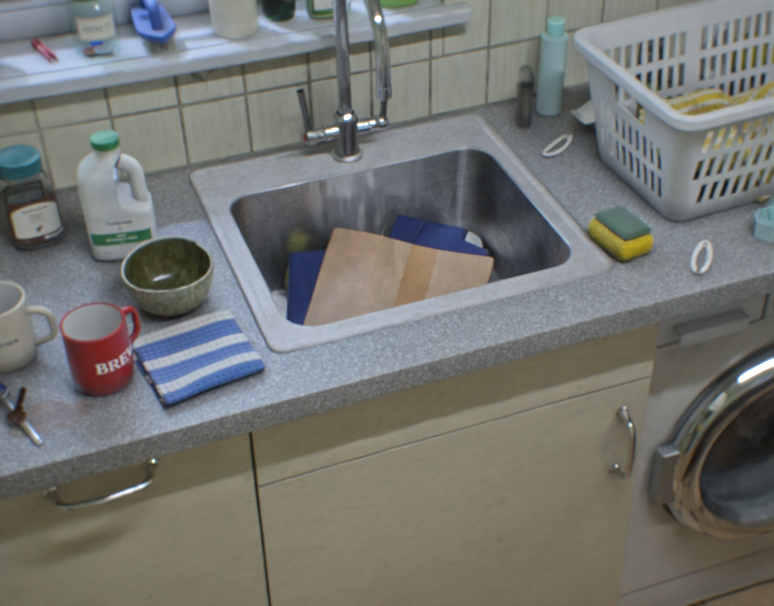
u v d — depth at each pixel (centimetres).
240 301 171.8
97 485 157.3
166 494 162.8
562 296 171.4
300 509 174.3
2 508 153.8
